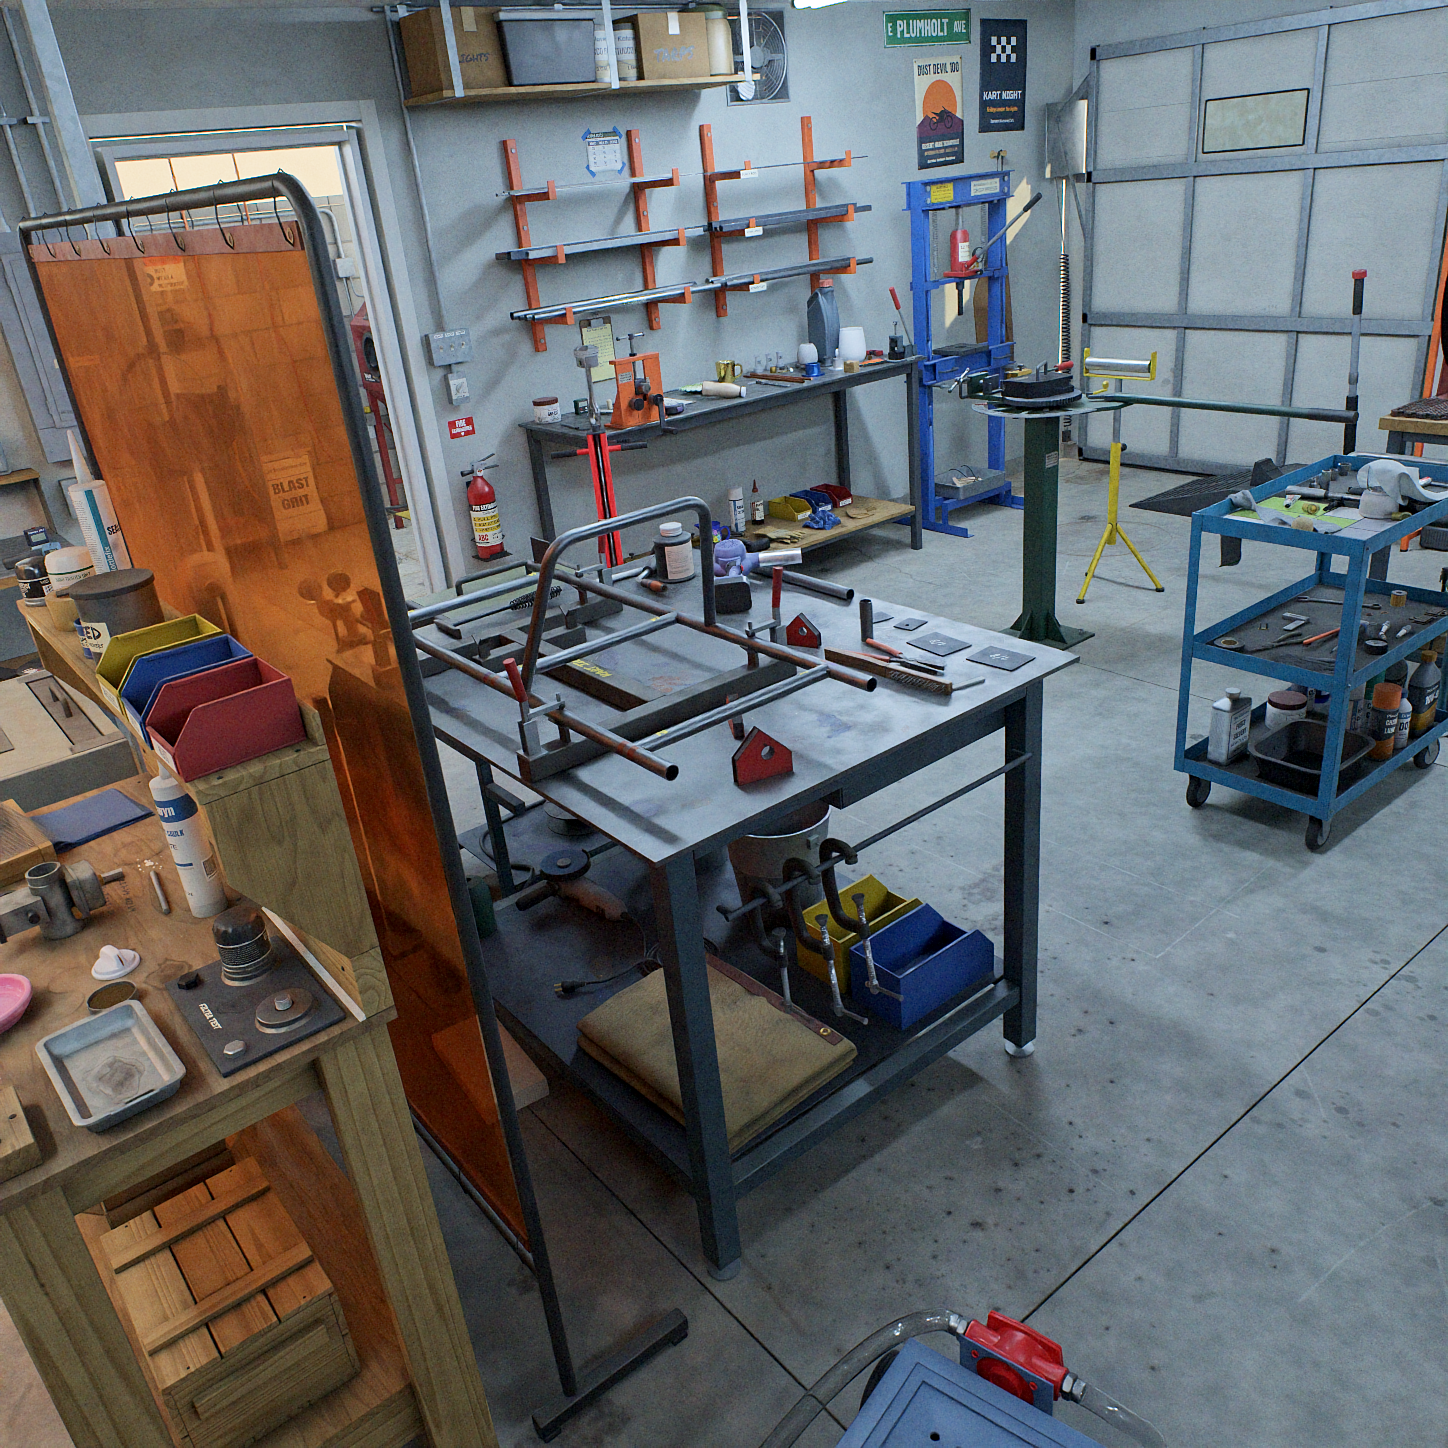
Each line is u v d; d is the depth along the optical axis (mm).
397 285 4386
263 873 1315
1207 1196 2147
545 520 4987
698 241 5144
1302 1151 2219
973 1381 1673
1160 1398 1815
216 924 1515
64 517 3924
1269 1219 2090
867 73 5458
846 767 1842
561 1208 2264
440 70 3963
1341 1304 1928
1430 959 2677
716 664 2276
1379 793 3339
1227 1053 2470
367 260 4356
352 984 1446
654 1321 2022
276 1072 1394
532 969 2639
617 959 2642
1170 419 6497
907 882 3160
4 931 1628
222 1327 1638
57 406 3737
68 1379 1359
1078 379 6884
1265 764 3169
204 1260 1747
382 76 4160
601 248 4589
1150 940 2836
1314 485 3234
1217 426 6299
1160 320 6316
